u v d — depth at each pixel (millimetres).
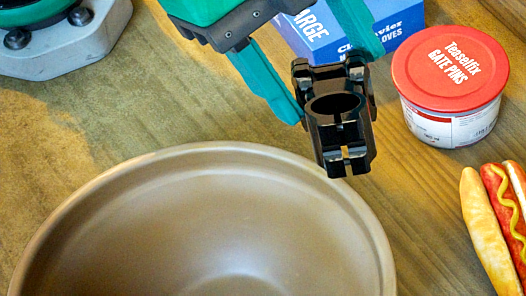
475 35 942
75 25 1029
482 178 917
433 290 900
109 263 866
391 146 985
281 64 1047
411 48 938
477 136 965
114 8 1051
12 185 984
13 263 937
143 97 1034
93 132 1013
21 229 957
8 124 1024
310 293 880
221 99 1027
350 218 834
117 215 861
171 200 877
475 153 976
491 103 915
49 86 1048
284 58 1051
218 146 846
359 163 604
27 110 1032
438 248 922
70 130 1016
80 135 1012
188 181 871
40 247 808
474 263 912
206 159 858
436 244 925
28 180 986
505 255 866
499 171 906
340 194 819
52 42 1021
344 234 842
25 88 1048
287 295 894
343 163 602
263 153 841
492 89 908
